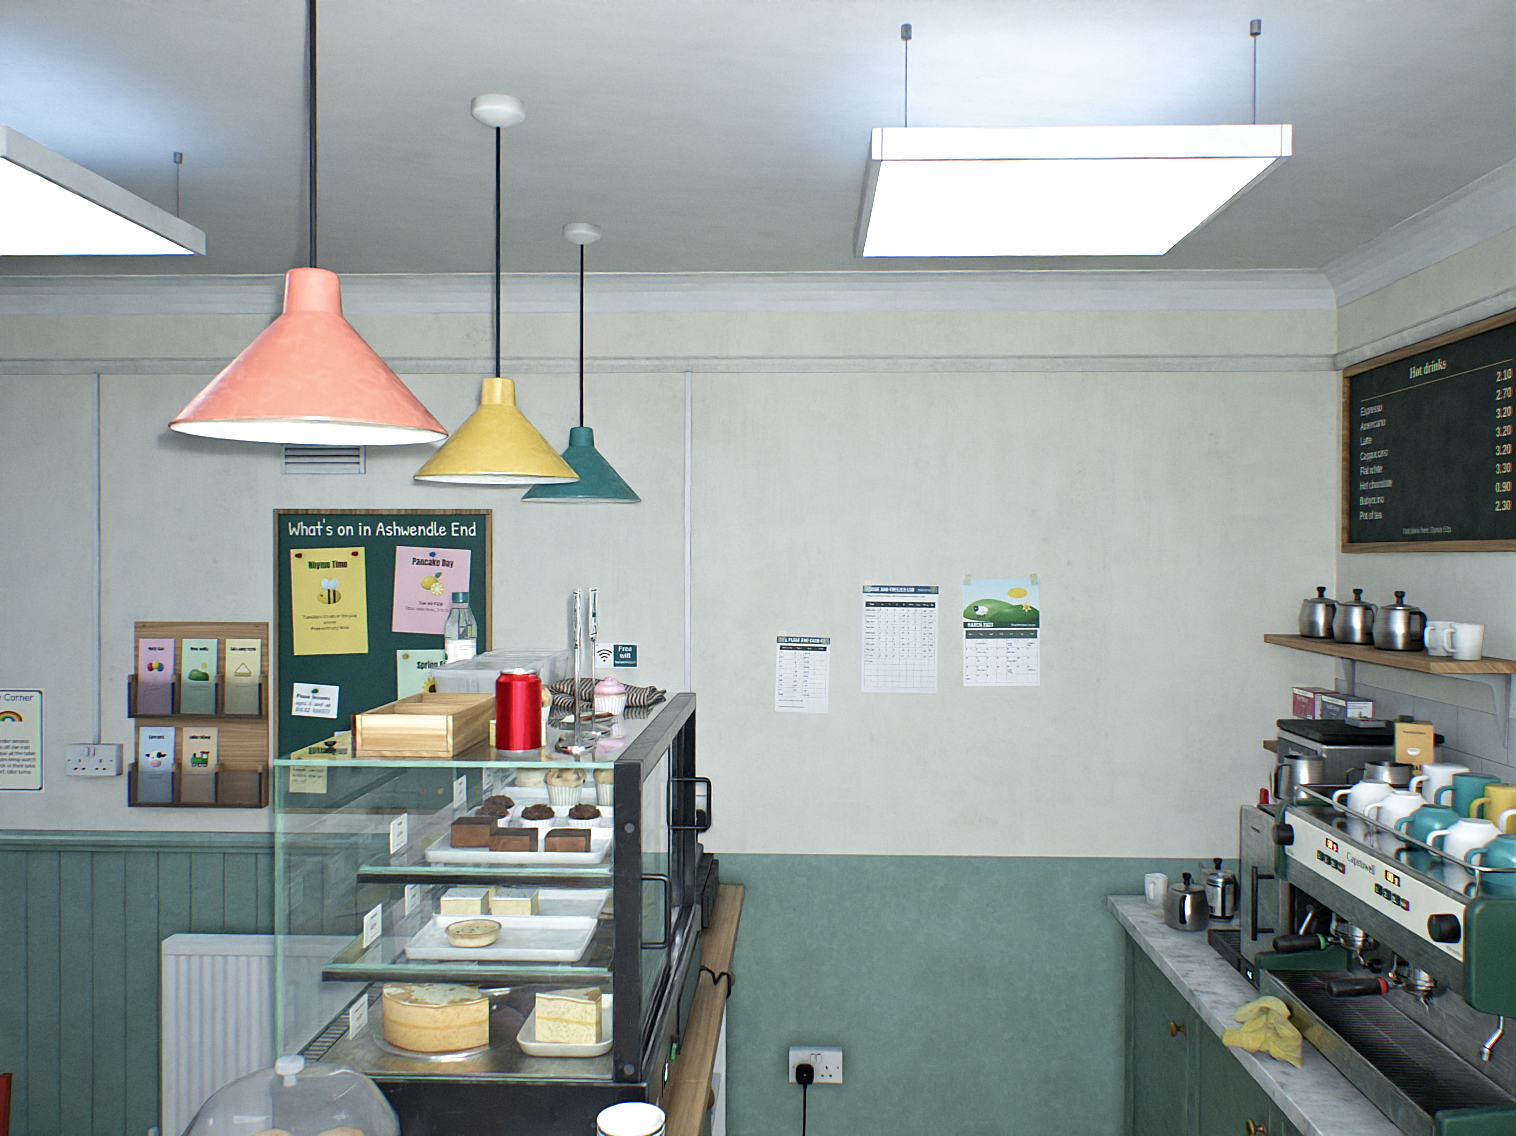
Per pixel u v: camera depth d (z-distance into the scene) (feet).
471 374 11.434
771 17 5.828
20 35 6.052
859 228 7.216
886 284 11.178
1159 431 11.219
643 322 11.374
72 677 11.591
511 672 5.832
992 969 11.315
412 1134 5.757
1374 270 10.298
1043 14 5.788
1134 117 7.141
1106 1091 11.288
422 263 10.761
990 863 11.307
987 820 11.304
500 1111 5.741
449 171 8.179
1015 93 6.776
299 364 4.062
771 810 11.373
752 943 11.390
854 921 11.355
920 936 11.335
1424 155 7.802
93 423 11.509
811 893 11.367
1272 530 11.192
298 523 11.465
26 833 11.583
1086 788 11.270
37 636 11.599
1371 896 6.803
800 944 11.374
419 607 11.432
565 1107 5.731
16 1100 11.646
